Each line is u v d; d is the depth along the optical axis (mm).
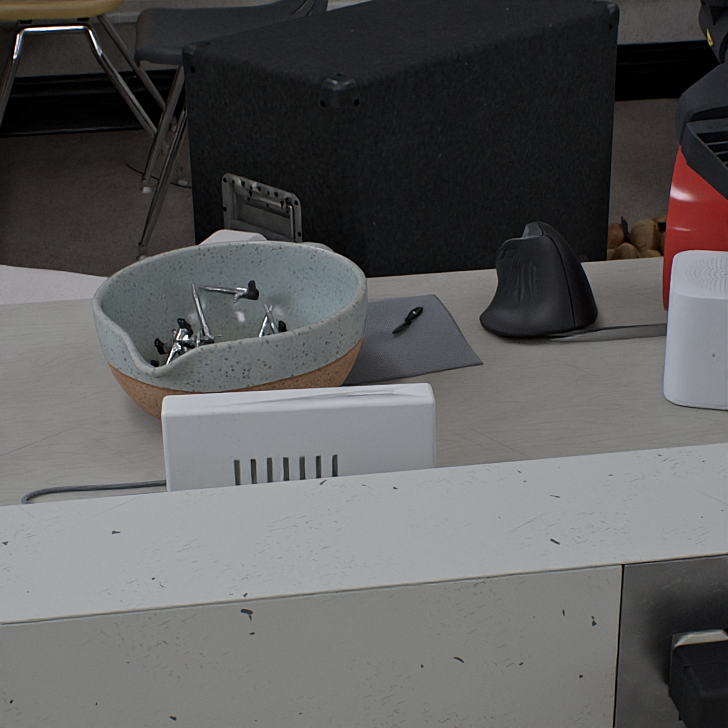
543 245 1226
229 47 2484
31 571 716
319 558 722
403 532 741
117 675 701
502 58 2526
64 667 695
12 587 705
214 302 1196
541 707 742
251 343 1024
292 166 2406
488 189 2595
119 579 709
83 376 1179
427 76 2410
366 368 1180
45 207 3804
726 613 735
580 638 729
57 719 706
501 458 1054
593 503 762
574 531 739
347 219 2373
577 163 2753
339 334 1059
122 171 4042
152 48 3331
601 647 733
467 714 738
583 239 2832
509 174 2624
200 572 713
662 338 1222
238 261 1192
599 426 1092
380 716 731
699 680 709
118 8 4239
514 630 722
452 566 714
